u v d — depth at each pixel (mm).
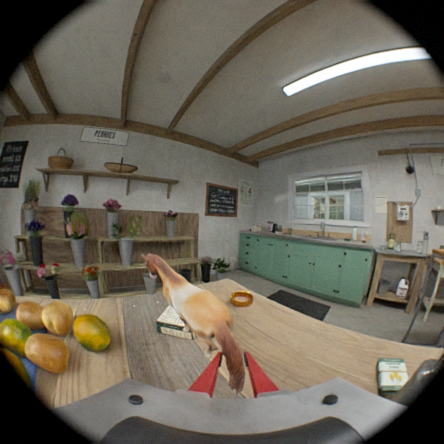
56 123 892
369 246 1226
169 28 449
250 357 105
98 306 263
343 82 793
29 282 656
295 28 412
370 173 1555
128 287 1812
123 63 672
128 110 1428
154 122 1847
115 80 848
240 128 2124
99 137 1432
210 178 2716
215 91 1311
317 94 1106
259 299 428
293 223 2771
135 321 259
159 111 1599
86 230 1143
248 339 249
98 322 160
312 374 133
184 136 2284
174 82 1112
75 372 66
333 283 1575
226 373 160
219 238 2897
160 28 428
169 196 2242
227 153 2900
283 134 2155
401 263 1110
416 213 956
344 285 1448
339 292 1482
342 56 505
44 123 739
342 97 1003
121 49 505
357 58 434
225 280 582
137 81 973
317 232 2258
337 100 1081
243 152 3063
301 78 943
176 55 755
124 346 174
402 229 1141
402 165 1084
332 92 993
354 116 1219
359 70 553
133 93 1140
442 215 567
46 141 859
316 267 1819
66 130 1052
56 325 109
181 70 955
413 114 558
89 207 1466
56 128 925
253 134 2281
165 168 2167
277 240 2404
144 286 1960
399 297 922
